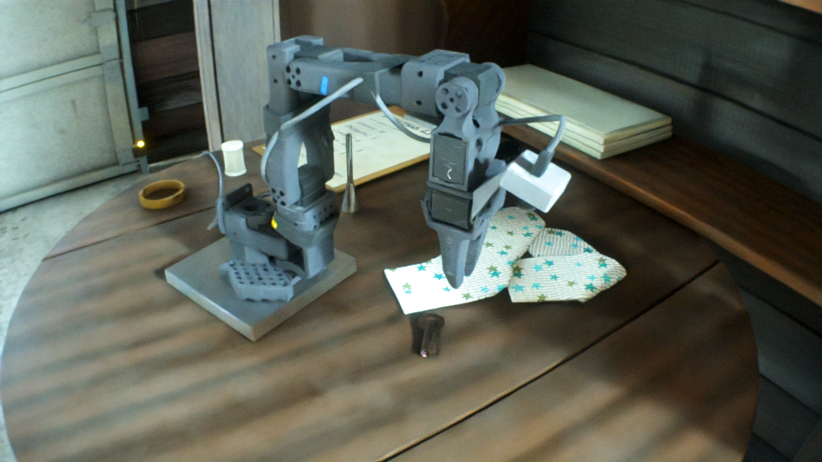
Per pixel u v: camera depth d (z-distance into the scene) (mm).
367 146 941
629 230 738
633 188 796
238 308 565
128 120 2382
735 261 1042
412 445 454
